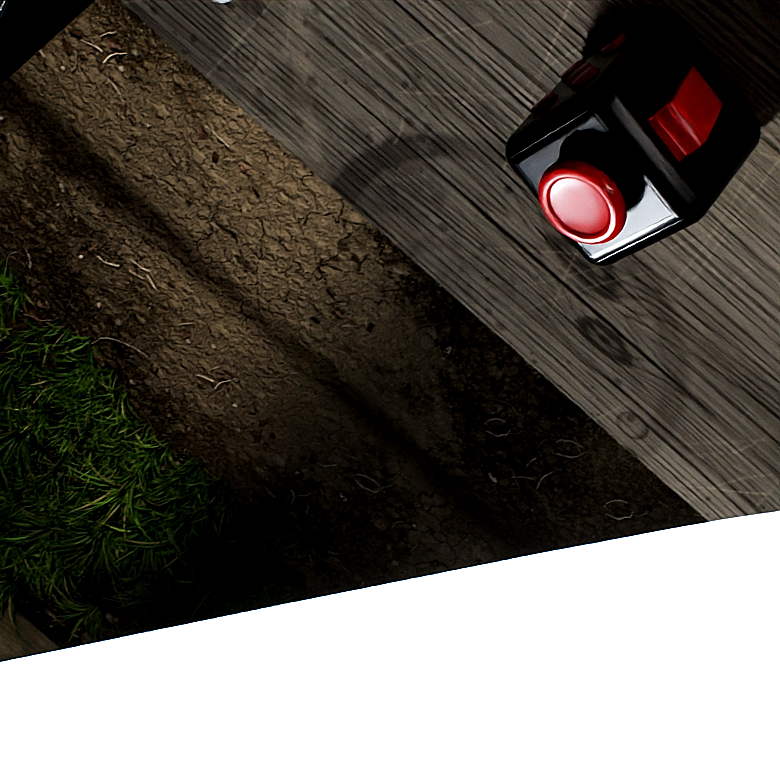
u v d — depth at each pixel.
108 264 1.992
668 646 0.063
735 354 0.367
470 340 1.694
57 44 1.770
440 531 1.955
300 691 0.068
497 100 0.358
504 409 1.733
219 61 0.402
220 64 0.403
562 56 0.340
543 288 0.389
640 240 0.315
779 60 0.311
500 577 0.068
